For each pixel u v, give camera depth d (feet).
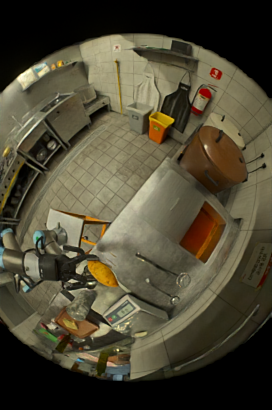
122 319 1.216
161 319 1.148
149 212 1.764
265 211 0.920
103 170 4.874
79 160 4.983
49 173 4.911
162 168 1.904
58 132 3.712
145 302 1.534
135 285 1.598
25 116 2.133
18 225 4.442
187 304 1.300
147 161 4.939
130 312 1.258
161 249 1.696
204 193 1.838
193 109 2.490
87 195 4.698
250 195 1.522
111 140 5.152
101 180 4.799
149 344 0.863
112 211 4.592
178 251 1.687
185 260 1.659
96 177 4.823
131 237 1.728
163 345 0.694
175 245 1.704
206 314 0.827
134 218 1.773
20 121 2.070
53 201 4.665
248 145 2.028
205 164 1.660
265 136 0.911
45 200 4.676
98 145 5.110
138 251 1.694
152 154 5.003
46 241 1.313
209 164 1.567
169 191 1.815
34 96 1.558
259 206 1.128
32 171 4.104
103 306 1.509
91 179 4.811
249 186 1.648
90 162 4.951
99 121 5.447
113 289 1.582
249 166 1.827
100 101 4.278
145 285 1.597
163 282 1.602
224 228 1.736
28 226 4.447
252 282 0.548
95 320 1.422
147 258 1.675
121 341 1.222
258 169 1.374
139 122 4.349
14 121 1.695
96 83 3.360
